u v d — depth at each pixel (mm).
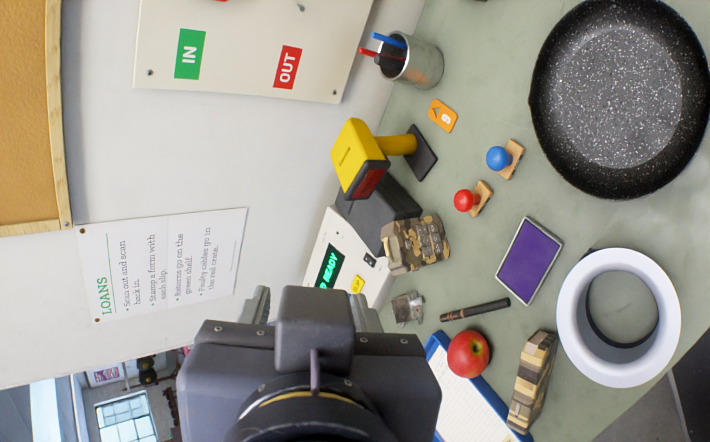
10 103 290
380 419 122
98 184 427
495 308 523
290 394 112
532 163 471
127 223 487
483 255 547
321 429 95
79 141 379
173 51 387
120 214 474
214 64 431
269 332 161
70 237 436
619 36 351
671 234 335
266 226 685
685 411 733
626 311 382
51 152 348
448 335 612
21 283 412
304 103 573
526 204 484
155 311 622
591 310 419
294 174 652
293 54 493
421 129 620
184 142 481
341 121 645
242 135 537
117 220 474
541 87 428
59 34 289
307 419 95
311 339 130
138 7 341
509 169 484
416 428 136
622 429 1070
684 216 322
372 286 698
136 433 6618
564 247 444
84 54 329
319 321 131
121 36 347
